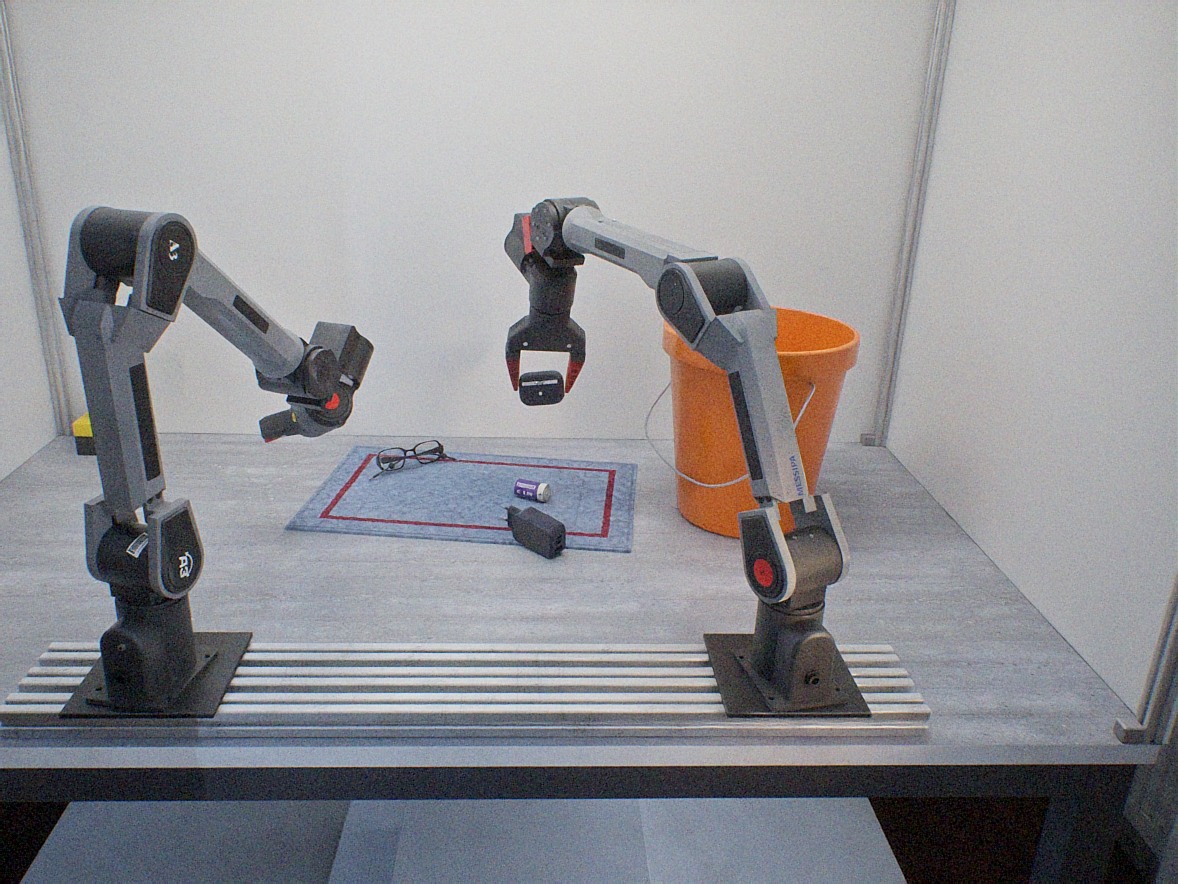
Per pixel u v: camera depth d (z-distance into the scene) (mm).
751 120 1496
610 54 1454
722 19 1443
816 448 1297
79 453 1535
